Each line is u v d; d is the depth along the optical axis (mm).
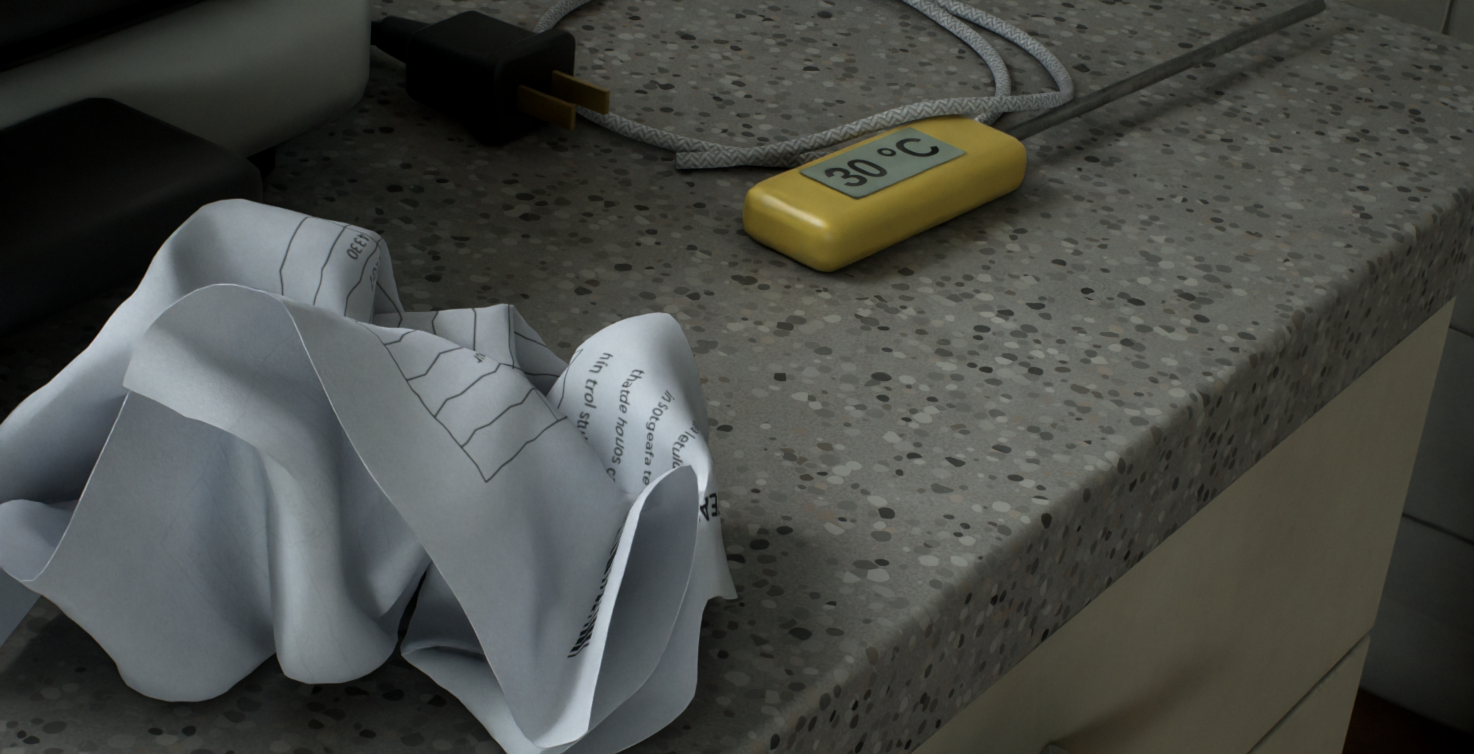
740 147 677
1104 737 699
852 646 501
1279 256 657
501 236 624
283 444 442
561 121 656
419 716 470
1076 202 671
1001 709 633
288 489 442
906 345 600
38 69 555
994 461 562
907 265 633
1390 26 794
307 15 606
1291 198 686
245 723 463
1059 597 566
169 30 580
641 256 623
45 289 500
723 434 560
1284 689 817
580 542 487
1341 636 847
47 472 481
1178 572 701
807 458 555
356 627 457
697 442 491
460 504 454
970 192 651
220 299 445
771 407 571
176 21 583
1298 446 745
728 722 477
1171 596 703
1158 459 585
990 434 571
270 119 606
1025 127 684
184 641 457
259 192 540
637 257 622
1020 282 631
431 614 492
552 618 473
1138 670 702
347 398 446
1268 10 794
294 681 474
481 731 468
